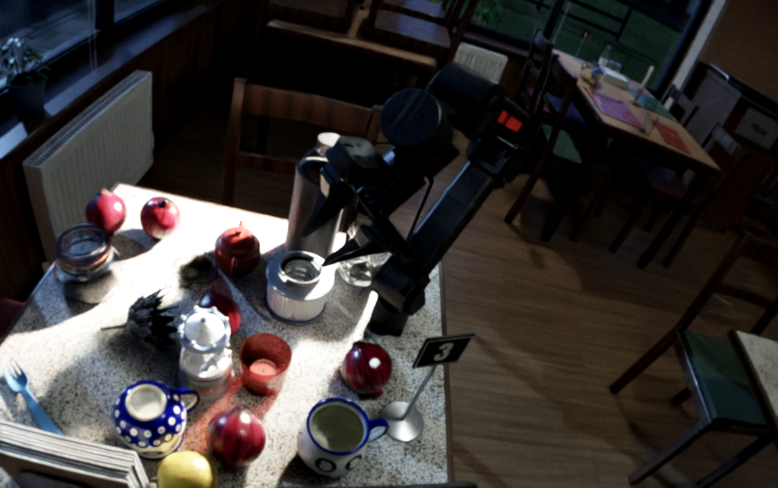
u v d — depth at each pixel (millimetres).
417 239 727
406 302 714
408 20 2175
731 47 2887
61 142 1238
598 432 1624
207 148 2368
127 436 483
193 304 734
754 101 2676
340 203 582
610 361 1927
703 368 1339
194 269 789
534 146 3436
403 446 643
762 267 3083
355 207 541
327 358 727
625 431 1652
